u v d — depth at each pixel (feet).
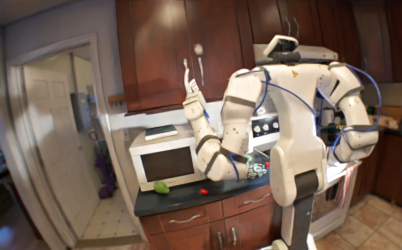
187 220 2.810
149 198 2.903
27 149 3.545
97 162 7.769
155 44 3.249
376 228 3.540
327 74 1.959
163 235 2.820
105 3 3.609
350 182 3.397
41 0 2.674
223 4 3.449
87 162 7.789
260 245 3.559
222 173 1.624
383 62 4.417
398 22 3.553
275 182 2.176
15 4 2.289
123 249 4.538
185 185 3.280
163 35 3.257
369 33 4.437
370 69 4.756
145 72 3.292
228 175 1.690
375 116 5.195
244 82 1.745
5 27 2.760
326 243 3.803
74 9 3.387
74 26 3.487
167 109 3.490
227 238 3.206
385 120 4.763
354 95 1.742
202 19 3.398
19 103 3.407
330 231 4.019
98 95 3.970
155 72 3.344
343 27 4.449
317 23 4.137
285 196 1.915
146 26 3.135
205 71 3.568
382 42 4.253
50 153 4.536
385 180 4.335
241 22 3.588
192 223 2.928
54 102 5.164
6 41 2.860
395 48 3.951
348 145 1.716
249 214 3.231
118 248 4.561
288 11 3.847
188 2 3.227
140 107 3.344
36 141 3.939
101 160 7.590
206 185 3.200
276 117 5.043
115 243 4.758
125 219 6.123
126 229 5.532
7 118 3.041
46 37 3.288
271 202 3.351
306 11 4.023
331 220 3.864
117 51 3.947
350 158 1.764
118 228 5.563
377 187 4.636
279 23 3.864
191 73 3.502
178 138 3.181
